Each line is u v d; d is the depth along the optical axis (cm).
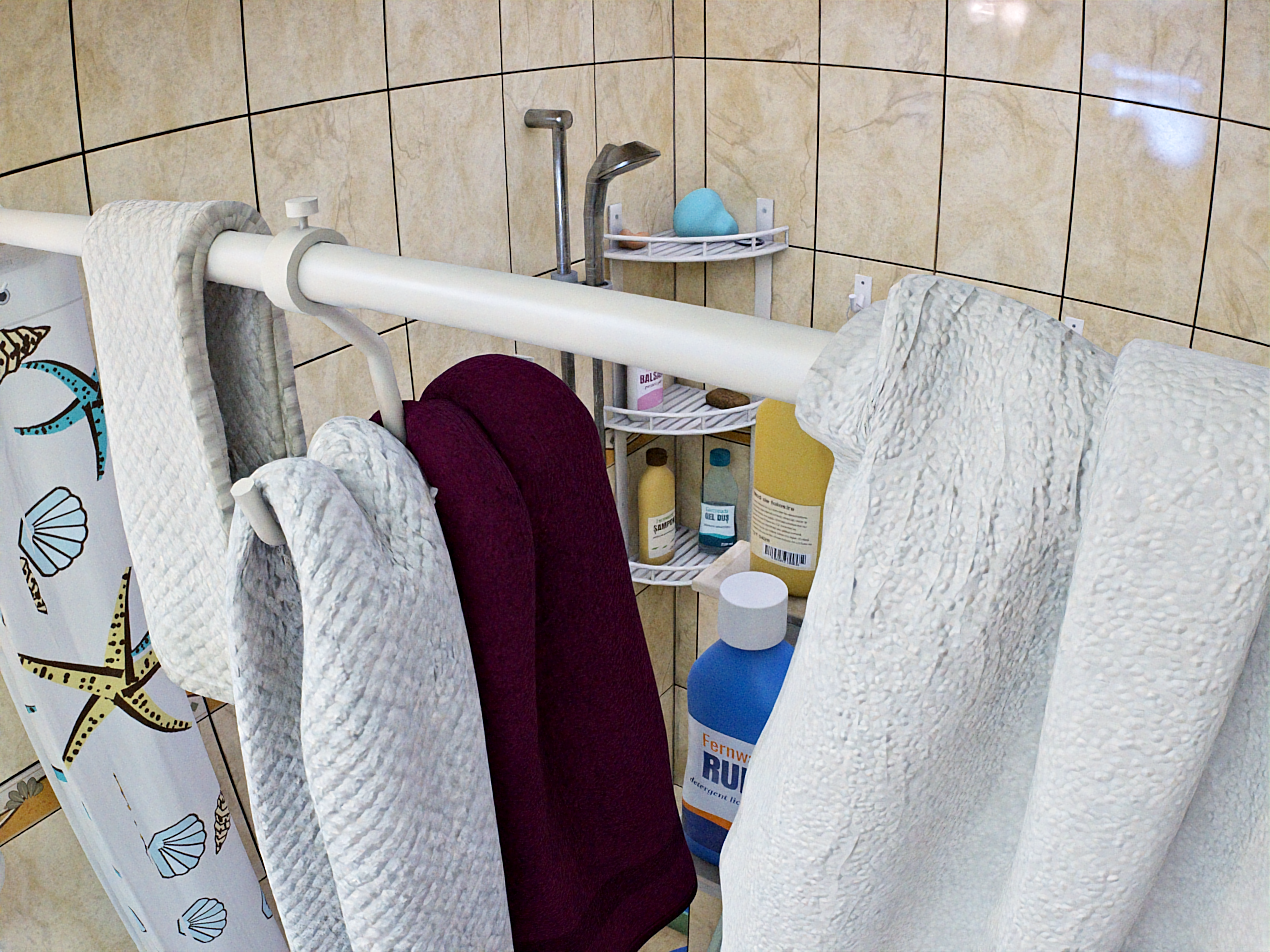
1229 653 20.5
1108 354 23.3
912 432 24.3
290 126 101.8
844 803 27.6
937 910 31.3
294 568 45.4
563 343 31.9
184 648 51.6
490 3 120.4
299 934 51.6
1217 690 20.8
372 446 43.6
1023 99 126.9
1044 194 130.9
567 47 135.0
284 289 38.3
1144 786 22.2
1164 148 117.7
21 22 71.9
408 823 44.0
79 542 73.2
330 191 109.2
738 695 78.7
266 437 49.3
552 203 142.1
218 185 96.5
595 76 142.0
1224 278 119.5
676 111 160.2
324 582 39.7
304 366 113.3
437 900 47.0
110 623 76.8
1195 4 106.5
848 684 26.3
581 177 145.8
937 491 24.4
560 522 51.8
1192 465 20.3
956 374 24.1
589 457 52.9
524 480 49.4
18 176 77.1
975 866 30.2
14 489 68.0
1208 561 20.4
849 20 136.7
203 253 41.7
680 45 154.6
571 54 136.2
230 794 118.1
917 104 136.5
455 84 120.0
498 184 131.9
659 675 207.5
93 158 83.3
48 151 79.0
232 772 117.7
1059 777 23.9
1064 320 136.6
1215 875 24.3
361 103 108.9
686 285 173.2
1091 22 116.3
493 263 135.5
